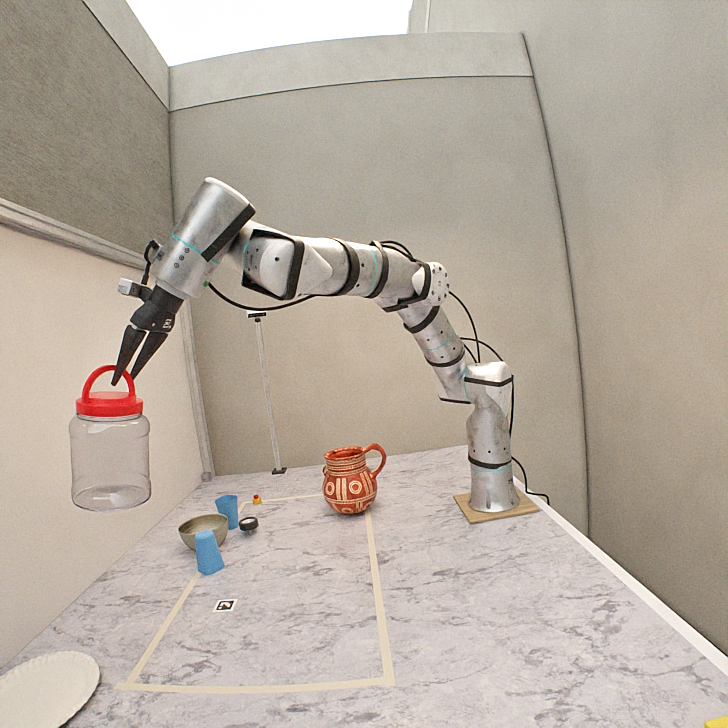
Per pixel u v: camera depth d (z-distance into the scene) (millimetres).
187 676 607
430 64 2036
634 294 1611
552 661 557
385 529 1143
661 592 1525
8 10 824
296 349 2071
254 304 2054
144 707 528
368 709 522
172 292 660
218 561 997
